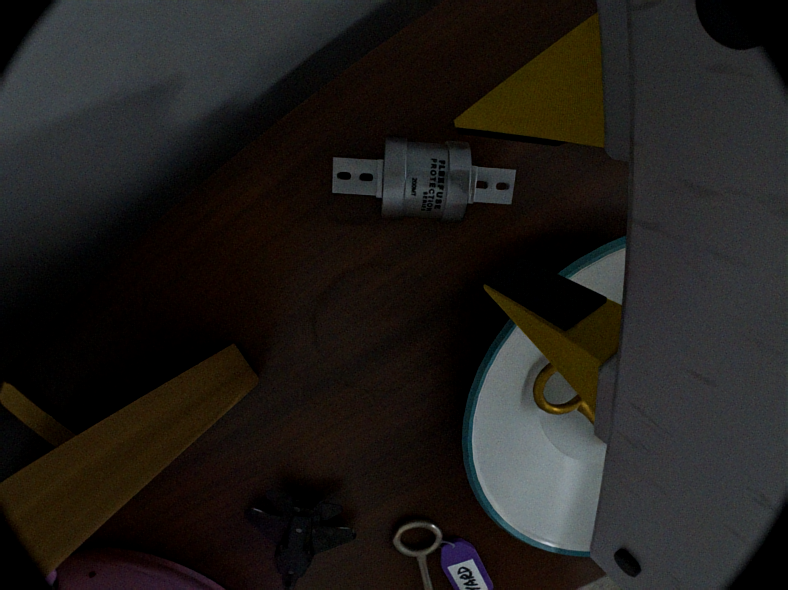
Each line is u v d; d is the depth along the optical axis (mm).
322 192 158
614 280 149
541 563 224
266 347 179
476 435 160
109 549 220
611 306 99
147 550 223
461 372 183
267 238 163
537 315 104
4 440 199
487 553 220
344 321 175
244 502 208
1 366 272
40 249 155
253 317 174
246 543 218
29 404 185
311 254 165
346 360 181
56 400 189
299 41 152
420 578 227
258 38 129
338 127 150
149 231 162
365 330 176
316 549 209
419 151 131
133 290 170
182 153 180
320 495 204
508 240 164
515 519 175
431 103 147
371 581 228
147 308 173
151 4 80
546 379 163
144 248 164
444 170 129
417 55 142
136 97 111
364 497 206
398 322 175
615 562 77
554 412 169
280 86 186
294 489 204
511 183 141
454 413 190
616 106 52
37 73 71
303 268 167
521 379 166
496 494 171
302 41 154
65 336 177
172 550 222
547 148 152
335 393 186
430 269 167
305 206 159
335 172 139
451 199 131
